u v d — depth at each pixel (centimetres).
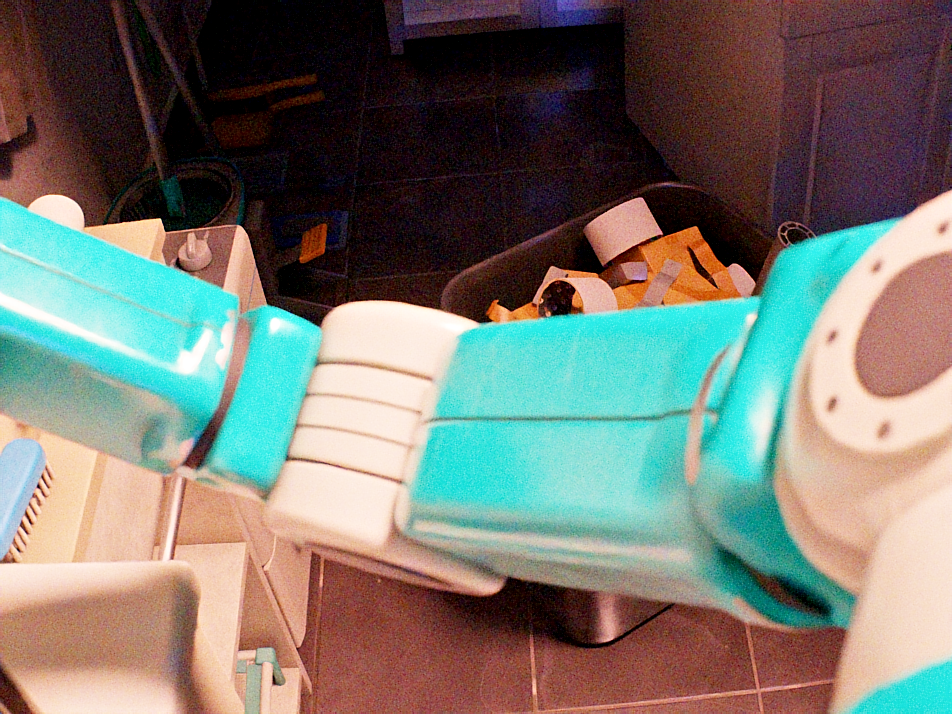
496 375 29.7
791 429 19.7
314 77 249.3
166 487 116.9
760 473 20.7
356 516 32.5
